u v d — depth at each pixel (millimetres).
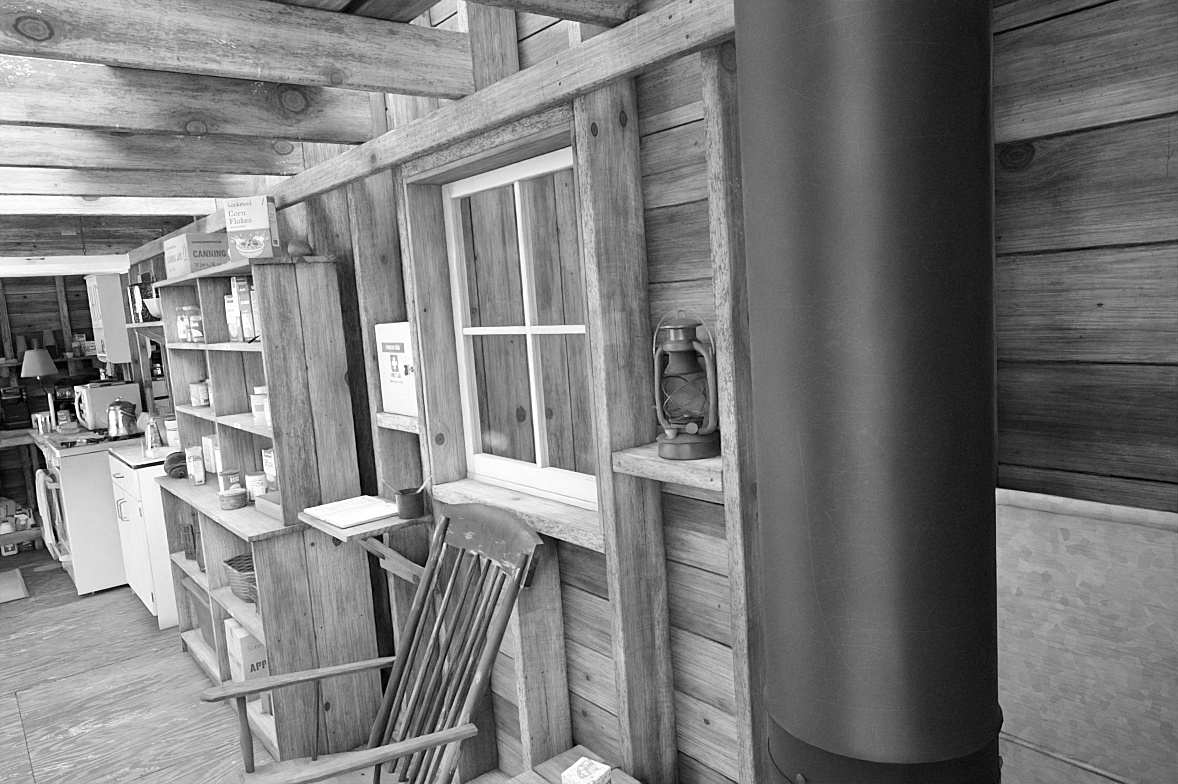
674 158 1754
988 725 519
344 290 3121
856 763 510
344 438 2935
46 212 3525
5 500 6328
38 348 6518
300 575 2860
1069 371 1195
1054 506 1060
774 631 551
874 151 459
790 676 538
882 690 498
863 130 458
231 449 3399
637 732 1914
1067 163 1162
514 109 1854
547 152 2052
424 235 2460
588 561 2195
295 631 2859
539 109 1821
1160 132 1071
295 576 2849
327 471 2902
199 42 1649
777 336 509
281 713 2842
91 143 2579
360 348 3172
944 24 452
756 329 533
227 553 3409
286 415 2802
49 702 3574
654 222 1829
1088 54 1122
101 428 5823
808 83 469
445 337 2521
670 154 1762
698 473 1613
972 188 472
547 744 2312
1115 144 1113
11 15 1457
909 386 473
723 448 1549
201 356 3993
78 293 6883
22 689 3724
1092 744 1066
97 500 4932
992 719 523
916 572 486
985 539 503
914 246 463
